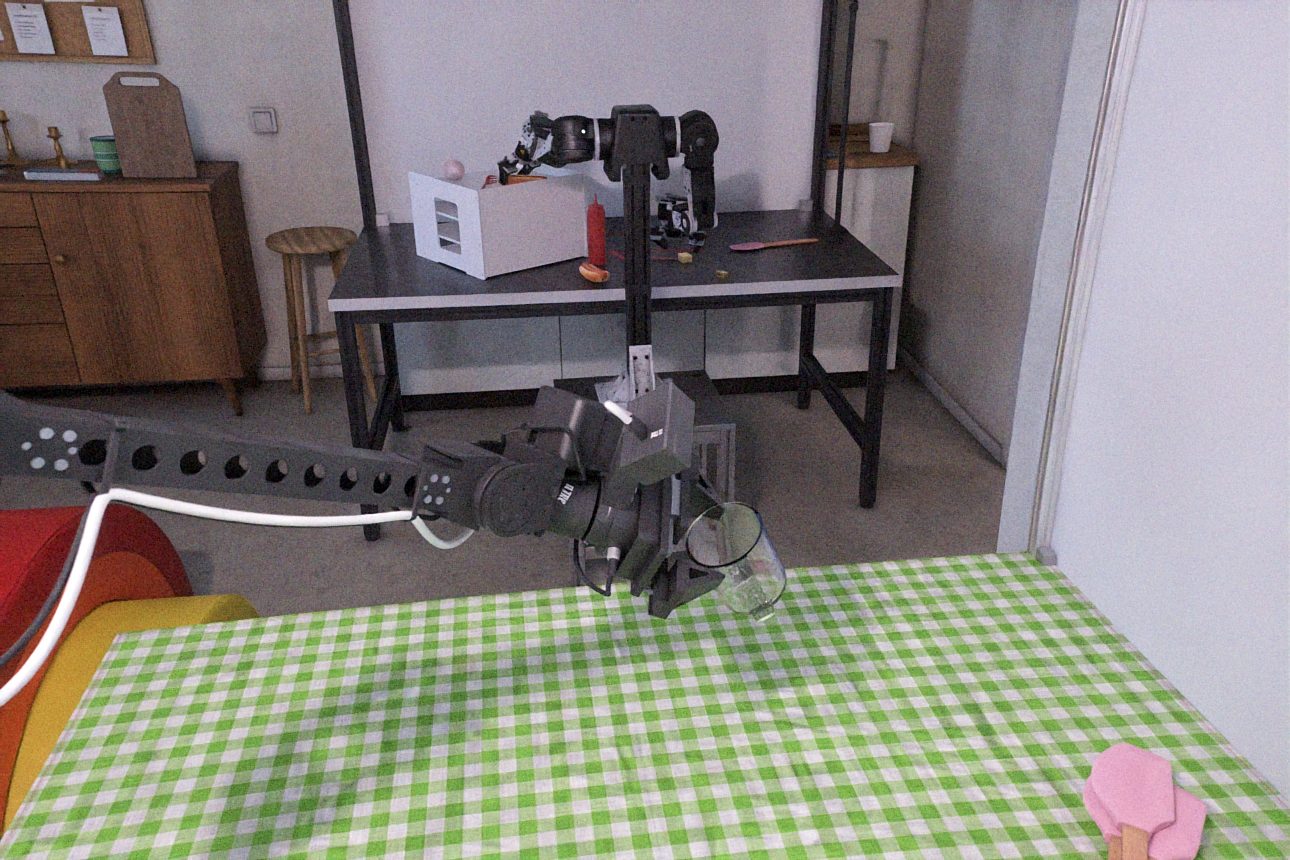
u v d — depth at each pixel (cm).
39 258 378.9
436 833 105.0
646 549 90.7
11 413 58.3
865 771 111.8
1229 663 115.4
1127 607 132.1
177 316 391.1
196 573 312.4
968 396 395.1
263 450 69.0
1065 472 143.2
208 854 104.0
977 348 385.2
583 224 329.3
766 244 340.3
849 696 122.4
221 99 405.4
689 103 369.7
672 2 357.0
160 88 371.9
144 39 394.2
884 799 108.4
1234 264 110.1
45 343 390.2
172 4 392.4
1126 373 128.5
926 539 323.8
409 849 103.4
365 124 361.2
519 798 108.8
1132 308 126.6
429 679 126.1
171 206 376.4
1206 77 113.1
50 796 111.8
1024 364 213.7
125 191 372.4
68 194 371.9
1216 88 111.7
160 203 375.7
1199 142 114.3
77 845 105.9
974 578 144.6
